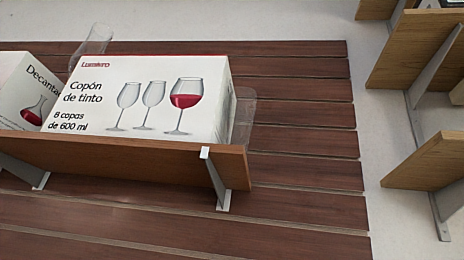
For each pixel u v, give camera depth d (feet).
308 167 2.258
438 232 1.922
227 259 2.011
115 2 4.070
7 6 4.417
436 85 2.443
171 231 2.126
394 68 2.329
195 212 2.227
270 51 3.027
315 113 2.526
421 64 2.248
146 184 2.366
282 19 3.380
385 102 2.563
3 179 2.583
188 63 2.003
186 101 1.820
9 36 3.953
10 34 3.977
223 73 1.914
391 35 2.070
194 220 2.148
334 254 1.899
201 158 1.644
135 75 2.016
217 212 2.158
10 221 2.346
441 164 1.614
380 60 2.272
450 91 2.337
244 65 2.965
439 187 1.944
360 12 3.038
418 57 2.187
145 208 2.299
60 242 2.193
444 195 1.917
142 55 2.119
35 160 2.232
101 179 2.448
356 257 1.872
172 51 3.236
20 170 2.296
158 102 1.850
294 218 2.060
